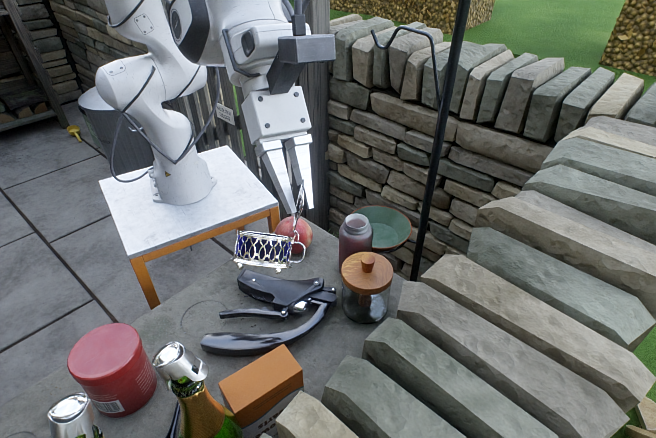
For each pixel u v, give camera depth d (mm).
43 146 3002
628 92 1073
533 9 5660
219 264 2088
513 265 604
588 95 1071
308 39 383
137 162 2557
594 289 568
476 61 1229
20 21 2761
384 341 497
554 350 502
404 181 1572
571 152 804
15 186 2623
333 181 1845
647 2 3630
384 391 460
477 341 495
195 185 1177
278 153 505
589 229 612
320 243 1053
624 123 963
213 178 1269
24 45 2826
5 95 3057
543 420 448
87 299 1926
